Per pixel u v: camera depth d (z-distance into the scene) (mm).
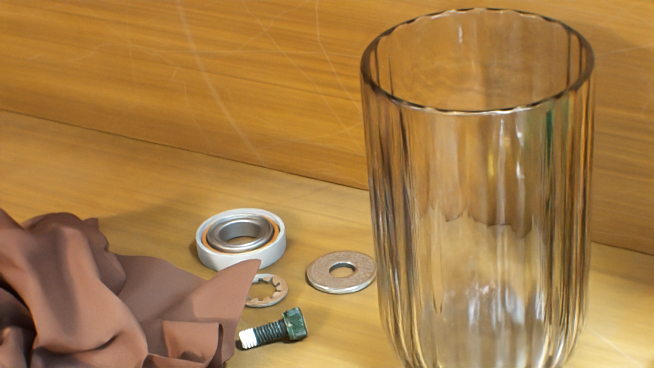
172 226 578
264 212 568
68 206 595
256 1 566
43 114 651
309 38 563
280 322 512
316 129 584
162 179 606
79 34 617
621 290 526
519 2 513
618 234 543
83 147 631
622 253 544
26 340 487
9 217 482
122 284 506
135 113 625
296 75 575
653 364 493
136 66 611
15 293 489
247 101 593
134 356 489
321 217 576
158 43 600
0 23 636
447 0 526
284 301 535
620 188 533
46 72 637
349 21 551
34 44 632
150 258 538
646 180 526
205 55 591
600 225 545
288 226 573
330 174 592
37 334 476
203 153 619
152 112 620
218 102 601
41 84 643
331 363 505
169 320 519
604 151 528
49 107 647
